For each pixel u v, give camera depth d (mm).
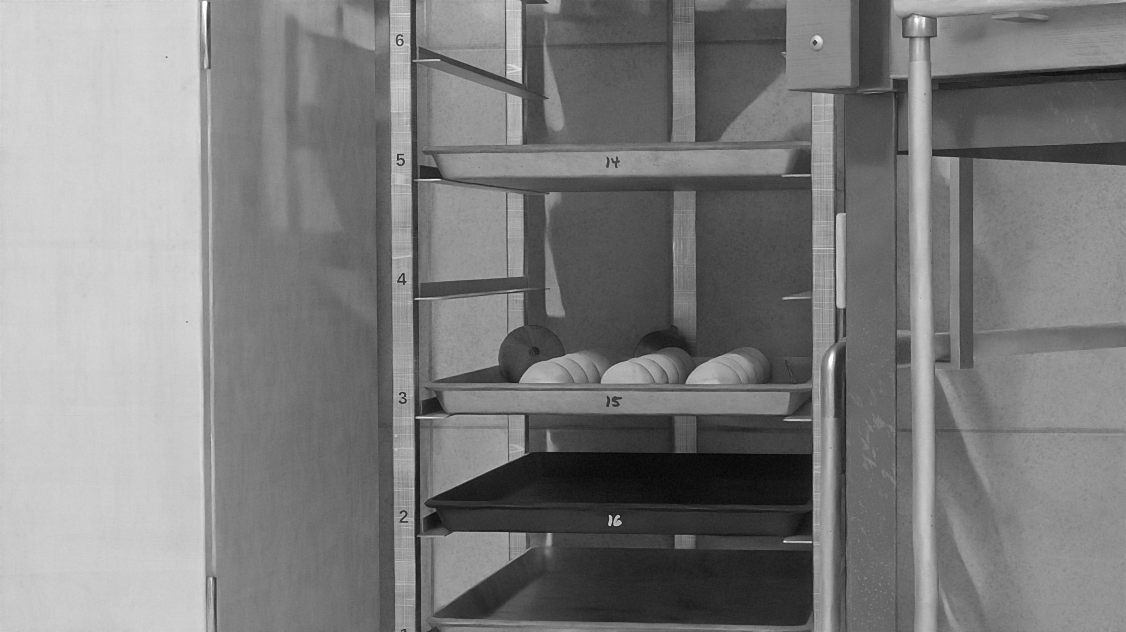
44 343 2446
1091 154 1842
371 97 3096
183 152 2413
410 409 2439
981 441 3032
